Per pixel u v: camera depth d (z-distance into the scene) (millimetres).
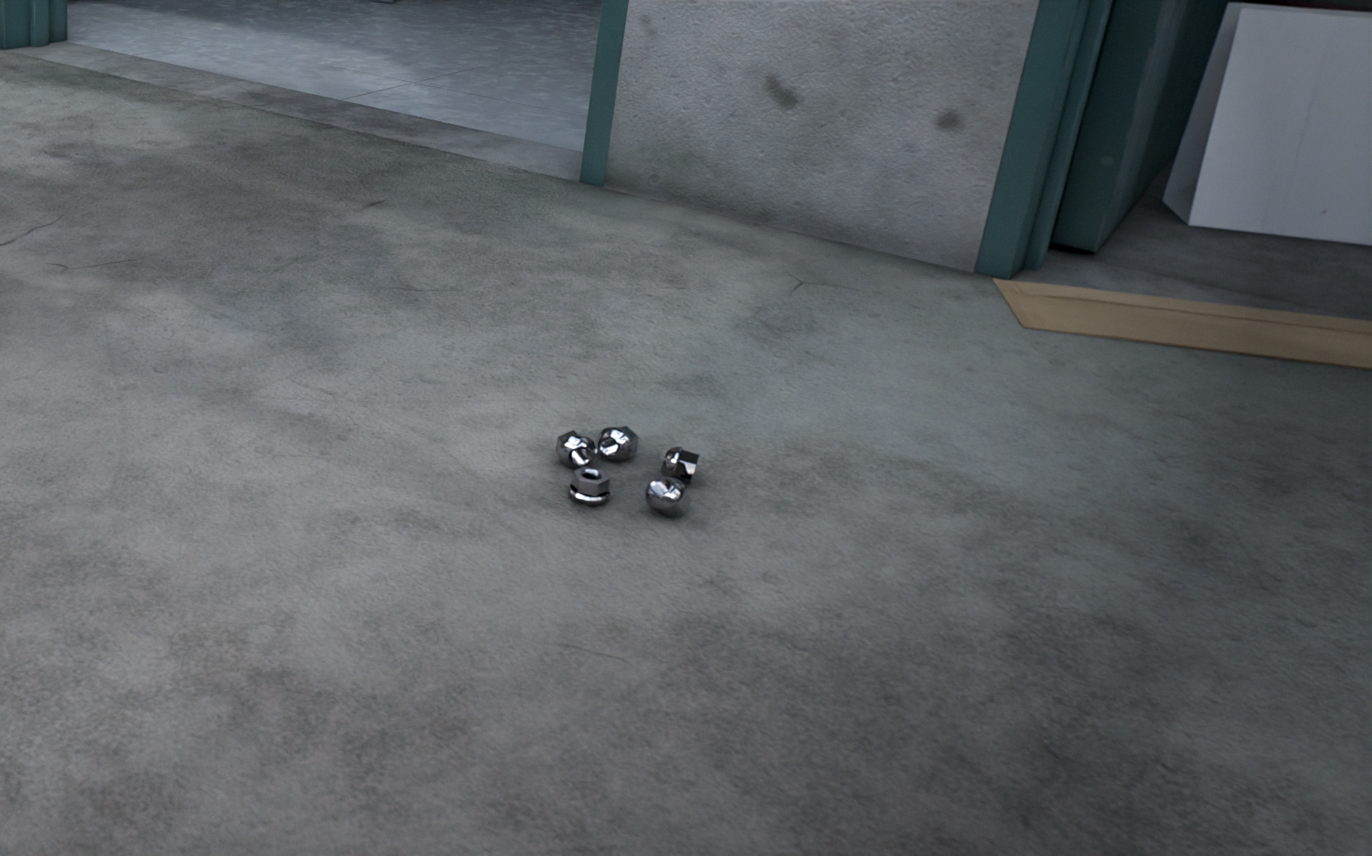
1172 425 933
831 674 651
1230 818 568
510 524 773
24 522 755
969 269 1228
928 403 952
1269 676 663
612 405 929
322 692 623
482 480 821
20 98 1743
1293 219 1367
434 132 1653
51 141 1544
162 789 559
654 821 553
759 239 1296
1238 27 1349
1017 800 573
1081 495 832
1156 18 1196
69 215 1286
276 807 552
